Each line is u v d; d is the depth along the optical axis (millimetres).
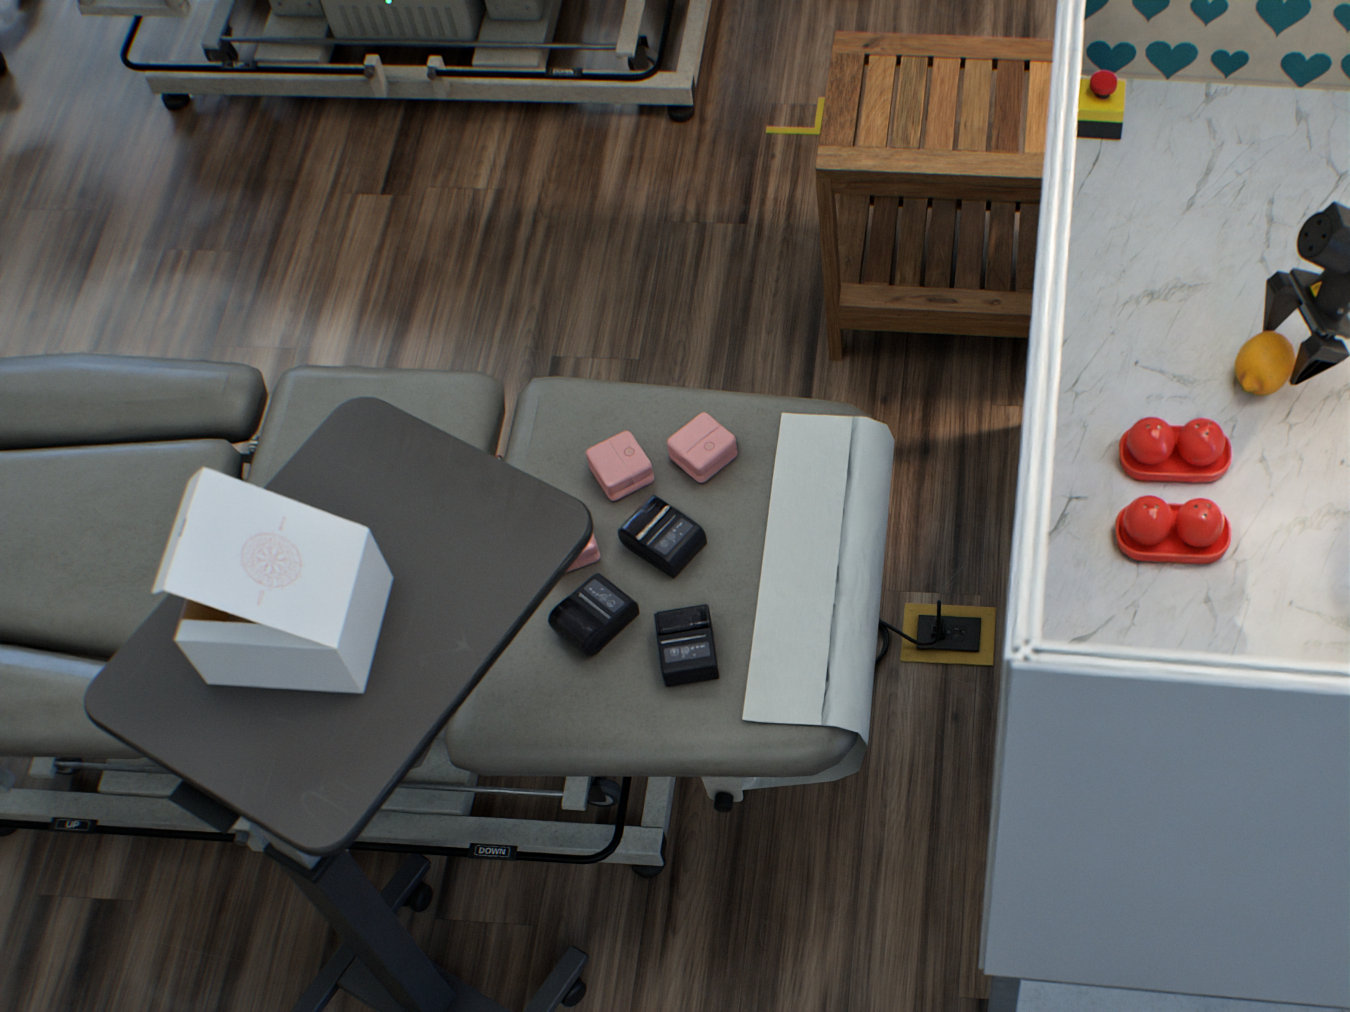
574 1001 2729
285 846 2080
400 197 3584
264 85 3649
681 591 2408
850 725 2311
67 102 3755
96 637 2422
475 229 3535
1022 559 1322
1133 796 1451
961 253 3251
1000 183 2890
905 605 3076
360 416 2098
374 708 1906
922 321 3219
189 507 1792
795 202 3541
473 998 2666
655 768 2318
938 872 2838
